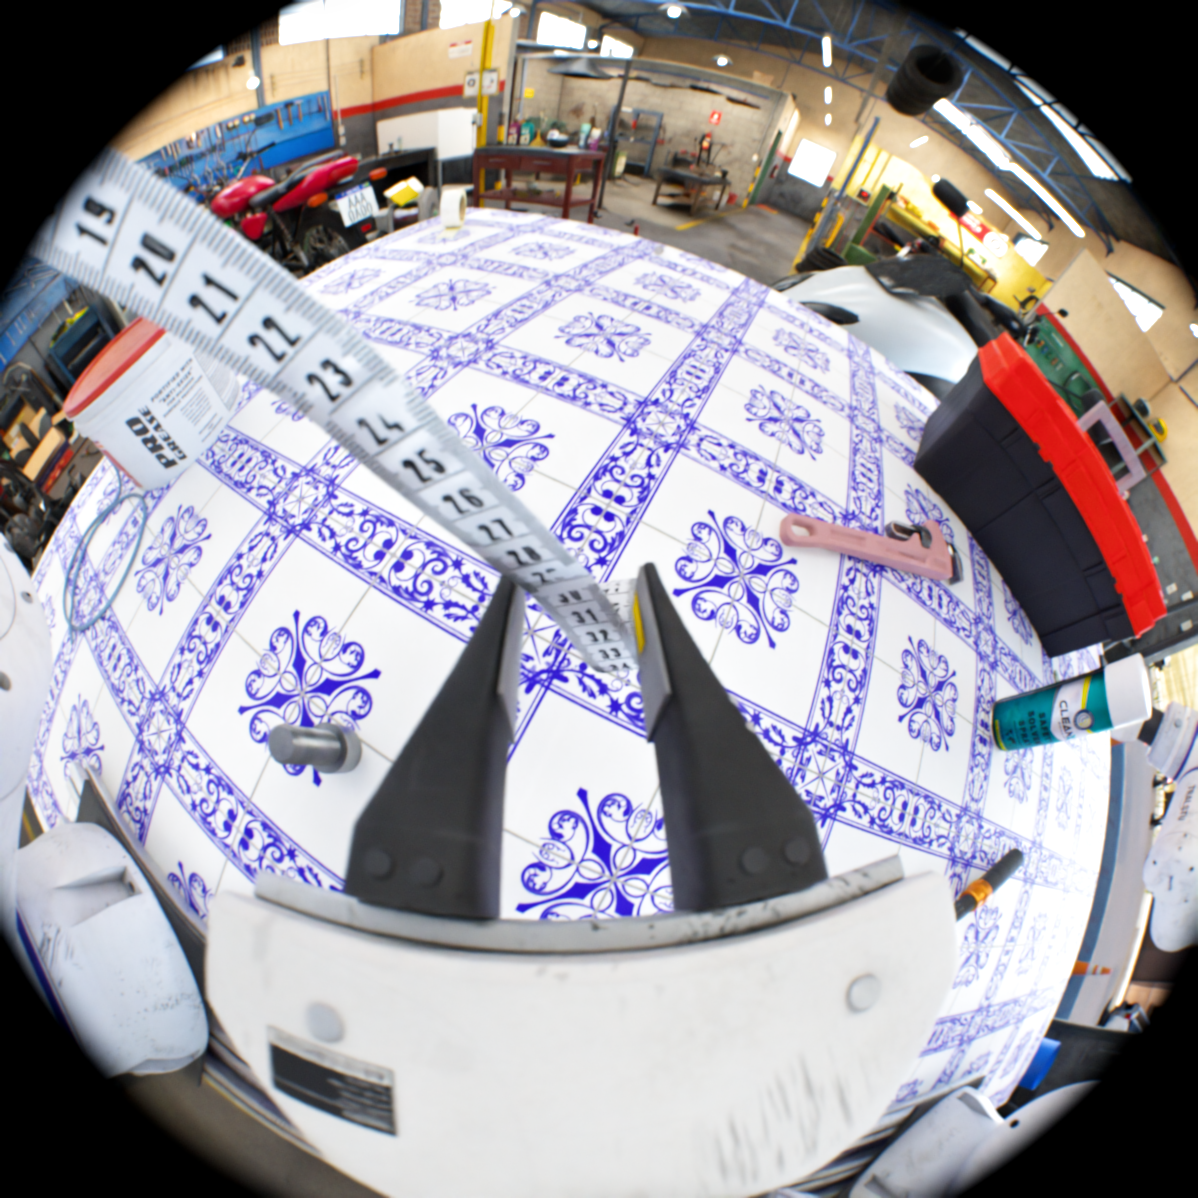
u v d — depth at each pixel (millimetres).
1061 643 312
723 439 333
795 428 364
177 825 141
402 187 1491
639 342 375
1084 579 247
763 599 276
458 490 59
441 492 59
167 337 138
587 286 419
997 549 351
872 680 269
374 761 196
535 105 3187
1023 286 2669
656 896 194
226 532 224
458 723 62
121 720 149
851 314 652
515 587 91
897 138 2669
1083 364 1454
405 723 208
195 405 208
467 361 324
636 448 309
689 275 493
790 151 4480
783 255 3324
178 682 178
